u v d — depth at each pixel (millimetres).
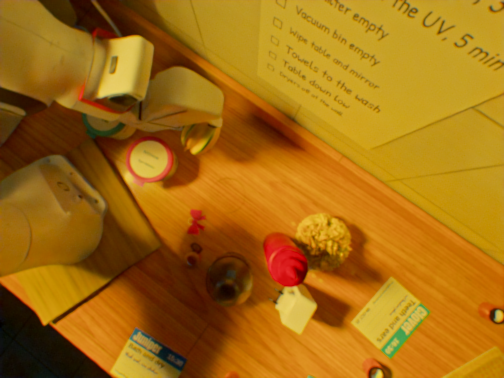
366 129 321
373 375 458
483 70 166
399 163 347
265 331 473
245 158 503
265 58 327
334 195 492
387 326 467
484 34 148
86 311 485
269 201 494
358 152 398
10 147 519
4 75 222
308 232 448
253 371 467
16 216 332
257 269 483
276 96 411
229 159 504
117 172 508
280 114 448
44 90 250
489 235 362
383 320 468
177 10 370
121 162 510
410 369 460
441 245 478
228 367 469
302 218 490
